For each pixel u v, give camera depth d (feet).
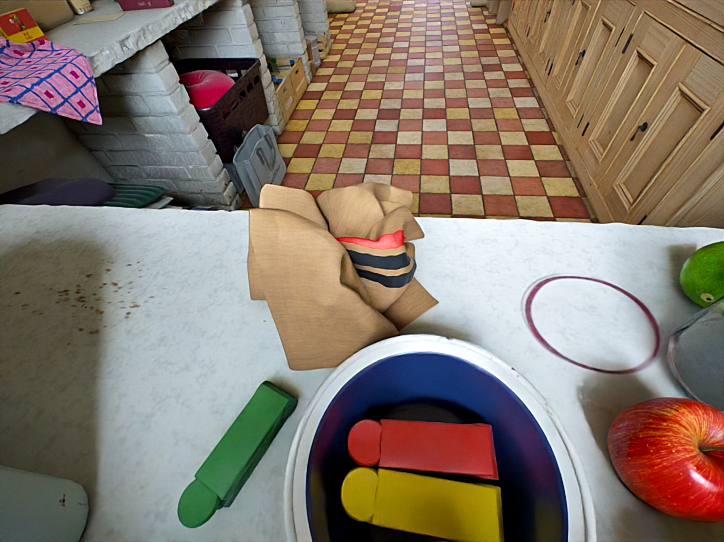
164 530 0.630
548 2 6.845
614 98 4.358
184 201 4.965
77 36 3.010
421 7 12.220
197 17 5.144
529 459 0.557
